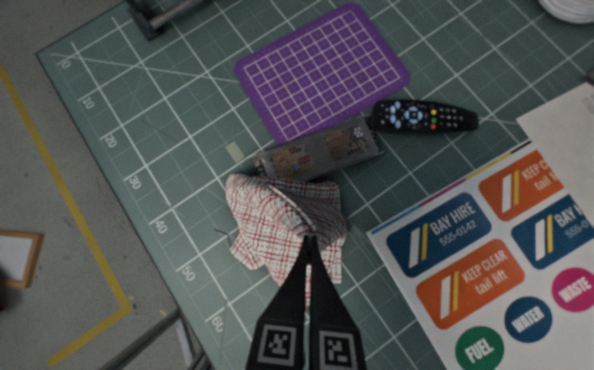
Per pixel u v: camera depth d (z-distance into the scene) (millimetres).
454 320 366
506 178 399
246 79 440
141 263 1268
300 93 432
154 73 450
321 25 454
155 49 458
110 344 1206
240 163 417
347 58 441
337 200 397
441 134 416
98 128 434
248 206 359
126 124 434
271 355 100
